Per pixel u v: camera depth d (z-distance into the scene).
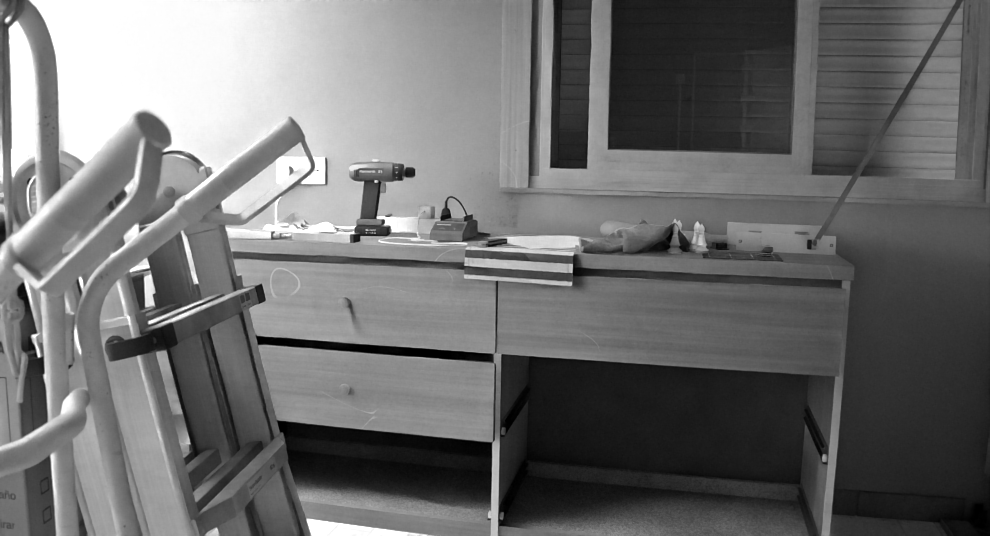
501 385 2.122
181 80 2.712
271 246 2.198
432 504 2.306
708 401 2.387
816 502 2.062
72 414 0.879
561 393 2.488
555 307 2.038
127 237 2.826
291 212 2.668
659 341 1.987
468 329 2.097
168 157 1.520
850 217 2.272
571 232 2.462
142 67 2.742
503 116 2.459
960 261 2.214
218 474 1.399
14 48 2.859
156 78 2.734
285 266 2.198
